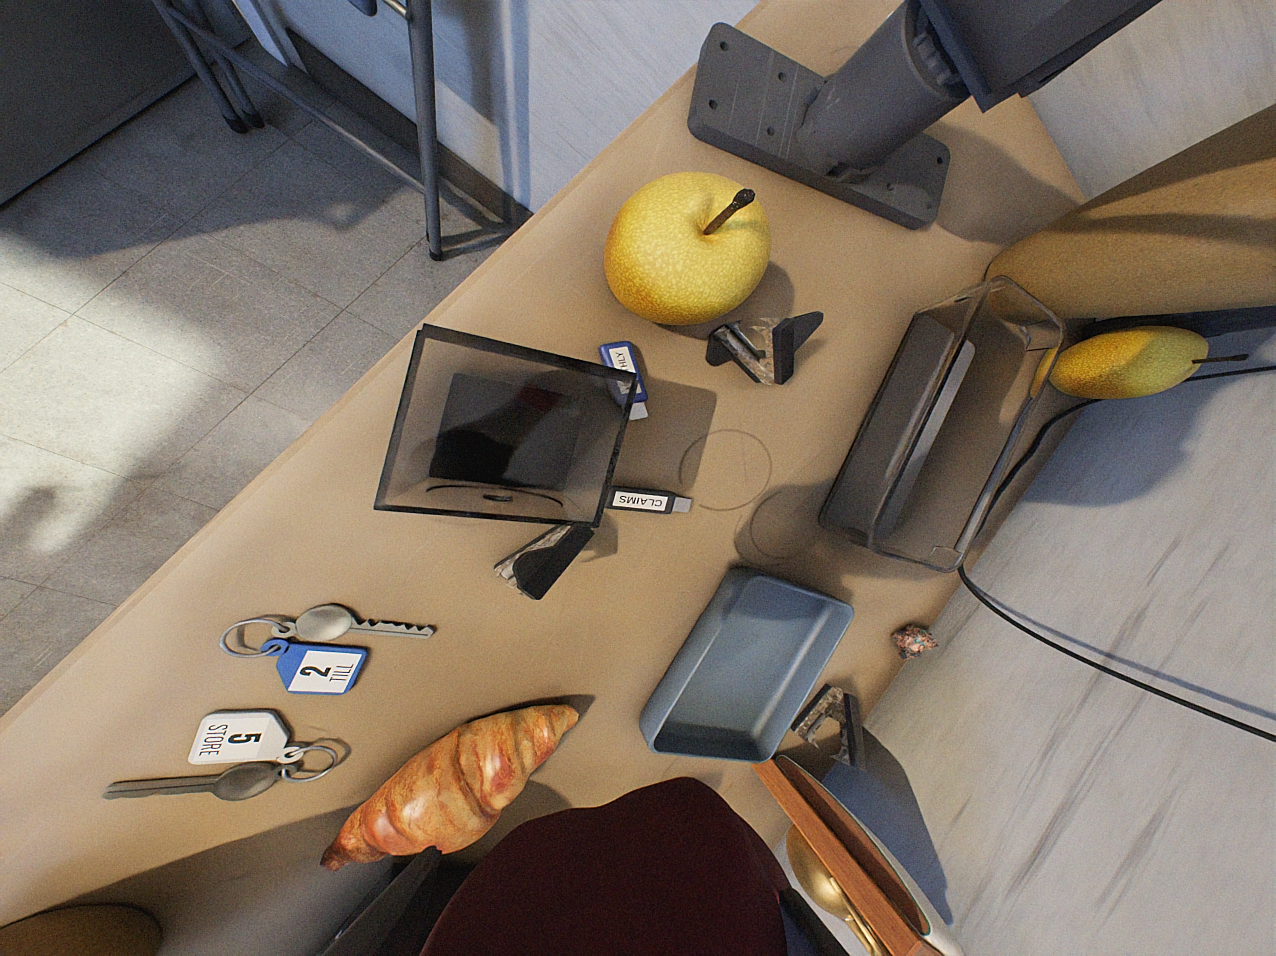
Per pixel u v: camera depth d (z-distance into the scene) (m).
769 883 0.060
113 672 0.158
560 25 0.414
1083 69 0.272
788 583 0.244
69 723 0.156
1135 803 0.210
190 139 0.668
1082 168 0.320
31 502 0.661
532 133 0.576
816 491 0.269
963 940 0.219
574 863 0.065
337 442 0.173
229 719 0.170
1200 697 0.218
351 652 0.183
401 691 0.196
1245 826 0.185
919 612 0.324
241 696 0.174
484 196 0.787
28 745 0.152
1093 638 0.263
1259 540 0.242
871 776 0.296
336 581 0.180
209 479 0.735
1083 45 0.135
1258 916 0.170
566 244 0.194
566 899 0.059
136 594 0.157
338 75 0.657
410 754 0.201
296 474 0.170
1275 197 0.170
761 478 0.252
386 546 0.185
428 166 0.565
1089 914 0.198
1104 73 0.269
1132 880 0.196
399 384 0.178
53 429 0.659
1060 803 0.227
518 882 0.065
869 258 0.258
